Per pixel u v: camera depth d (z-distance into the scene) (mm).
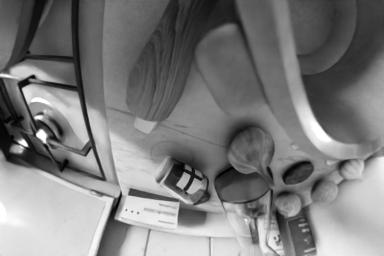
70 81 152
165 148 186
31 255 123
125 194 299
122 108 151
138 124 142
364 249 115
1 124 161
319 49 76
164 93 93
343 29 56
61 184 254
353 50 57
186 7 64
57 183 252
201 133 166
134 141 183
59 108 181
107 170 276
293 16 67
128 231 261
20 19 52
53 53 126
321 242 231
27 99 172
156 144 183
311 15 63
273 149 131
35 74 143
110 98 144
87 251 180
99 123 194
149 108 99
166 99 97
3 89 141
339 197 236
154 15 93
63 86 140
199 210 320
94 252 184
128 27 99
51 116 188
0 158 202
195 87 131
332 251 188
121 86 135
